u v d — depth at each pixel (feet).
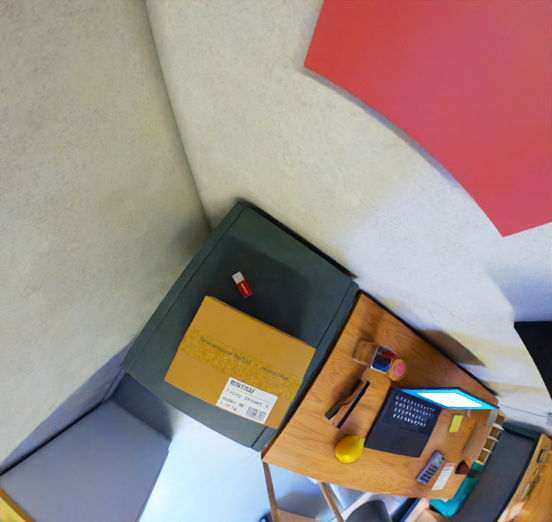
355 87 0.359
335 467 1.486
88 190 0.961
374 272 1.545
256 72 0.669
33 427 1.119
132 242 1.699
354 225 1.215
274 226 1.694
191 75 0.819
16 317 0.779
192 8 0.473
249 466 3.294
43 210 0.736
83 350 1.706
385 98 0.342
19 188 0.554
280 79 0.654
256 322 1.158
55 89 0.460
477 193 0.366
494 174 0.301
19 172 0.519
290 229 1.796
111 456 1.964
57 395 1.463
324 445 1.531
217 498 2.968
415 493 1.484
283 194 1.386
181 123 1.254
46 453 1.231
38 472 0.934
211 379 1.044
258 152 1.137
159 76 0.874
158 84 0.911
